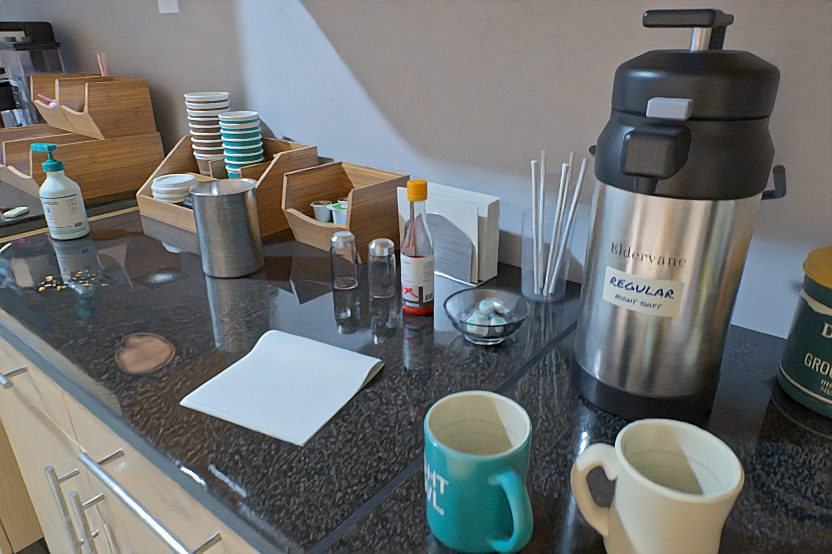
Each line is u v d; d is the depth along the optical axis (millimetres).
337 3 1038
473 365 689
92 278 932
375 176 1063
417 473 524
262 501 494
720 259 512
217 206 880
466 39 899
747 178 483
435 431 464
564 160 862
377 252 832
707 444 428
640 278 531
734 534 460
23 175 1333
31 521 1420
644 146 440
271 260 999
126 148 1396
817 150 664
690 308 529
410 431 578
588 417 597
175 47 1398
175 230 1148
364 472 526
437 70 951
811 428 580
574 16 786
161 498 676
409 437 570
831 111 644
